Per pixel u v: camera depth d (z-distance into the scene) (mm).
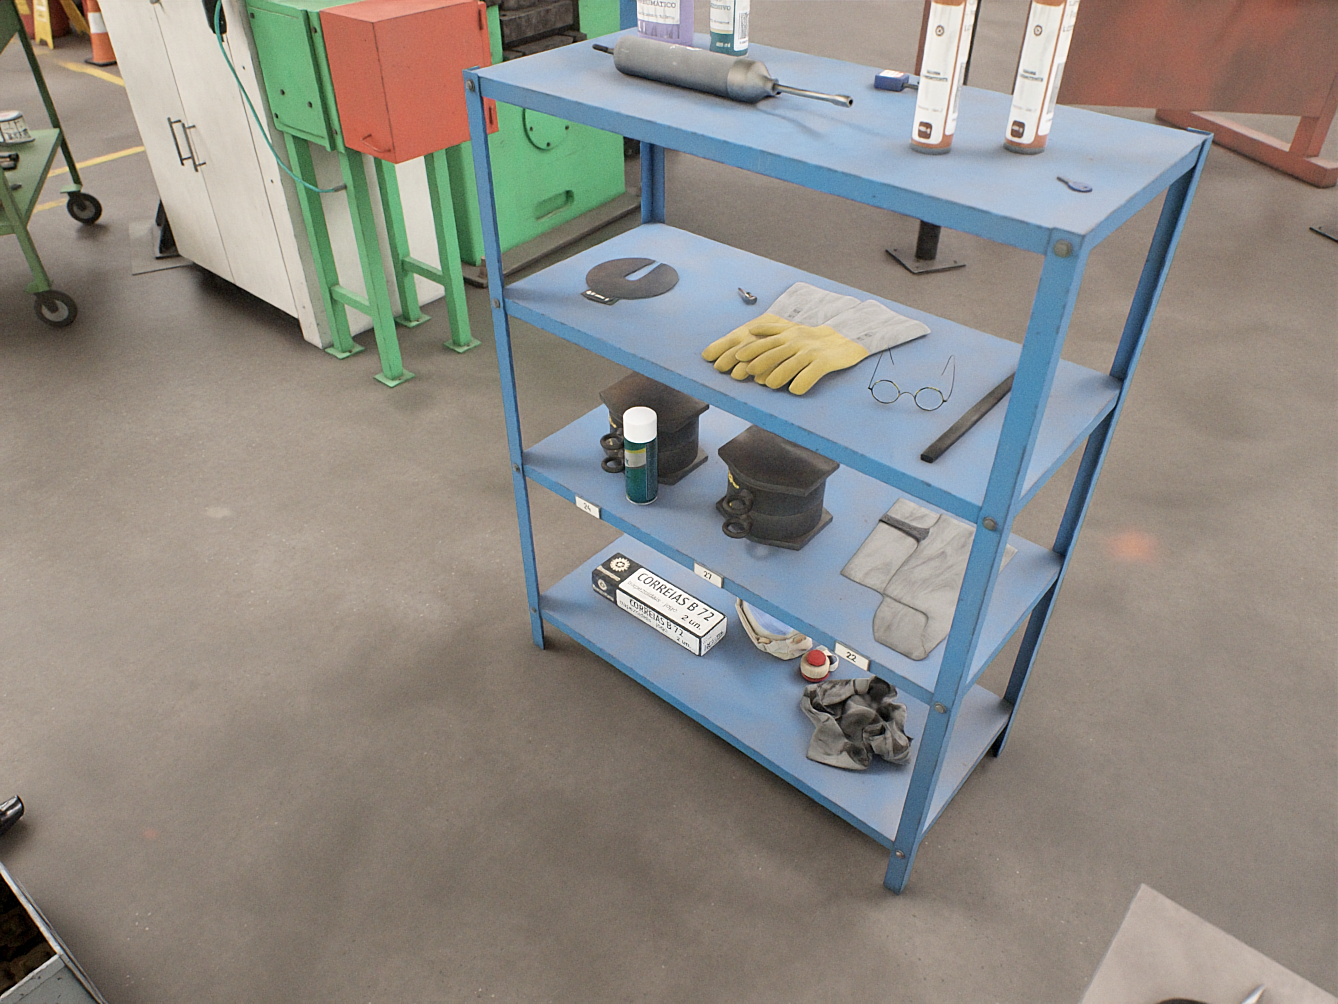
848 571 1705
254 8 2702
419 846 1898
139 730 2121
